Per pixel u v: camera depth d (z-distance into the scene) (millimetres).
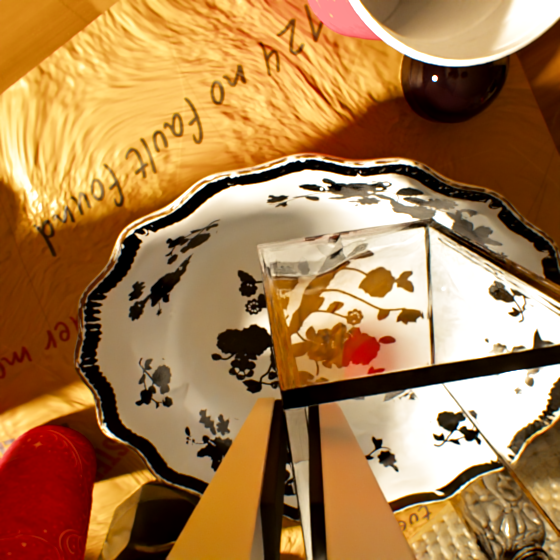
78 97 227
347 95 242
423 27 190
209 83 232
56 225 246
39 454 258
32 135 230
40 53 219
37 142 231
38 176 237
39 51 219
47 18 215
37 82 223
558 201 277
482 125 256
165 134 238
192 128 238
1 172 234
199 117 237
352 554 54
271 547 66
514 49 138
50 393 279
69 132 232
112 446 296
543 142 264
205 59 228
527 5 147
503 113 256
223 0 221
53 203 242
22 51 218
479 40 148
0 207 240
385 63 239
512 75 249
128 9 217
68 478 252
